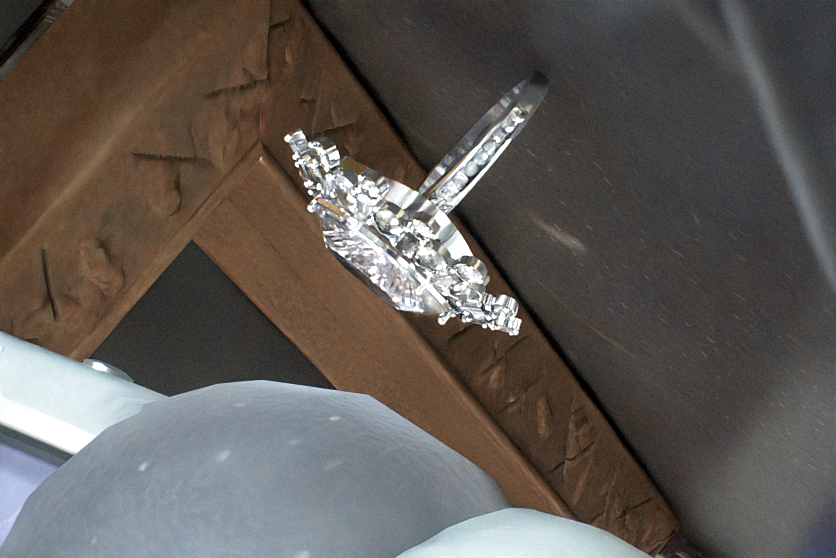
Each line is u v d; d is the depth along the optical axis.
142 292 0.282
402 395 0.363
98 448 0.075
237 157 0.284
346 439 0.074
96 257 0.276
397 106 0.303
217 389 0.077
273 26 0.280
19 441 0.077
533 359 0.369
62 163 0.272
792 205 0.215
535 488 0.387
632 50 0.208
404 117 0.306
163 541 0.071
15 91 0.281
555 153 0.263
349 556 0.070
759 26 0.185
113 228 0.276
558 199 0.283
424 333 0.337
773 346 0.270
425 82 0.279
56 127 0.276
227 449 0.073
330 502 0.071
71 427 0.077
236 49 0.277
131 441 0.074
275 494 0.071
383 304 0.323
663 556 0.462
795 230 0.221
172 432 0.074
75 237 0.273
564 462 0.392
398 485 0.073
